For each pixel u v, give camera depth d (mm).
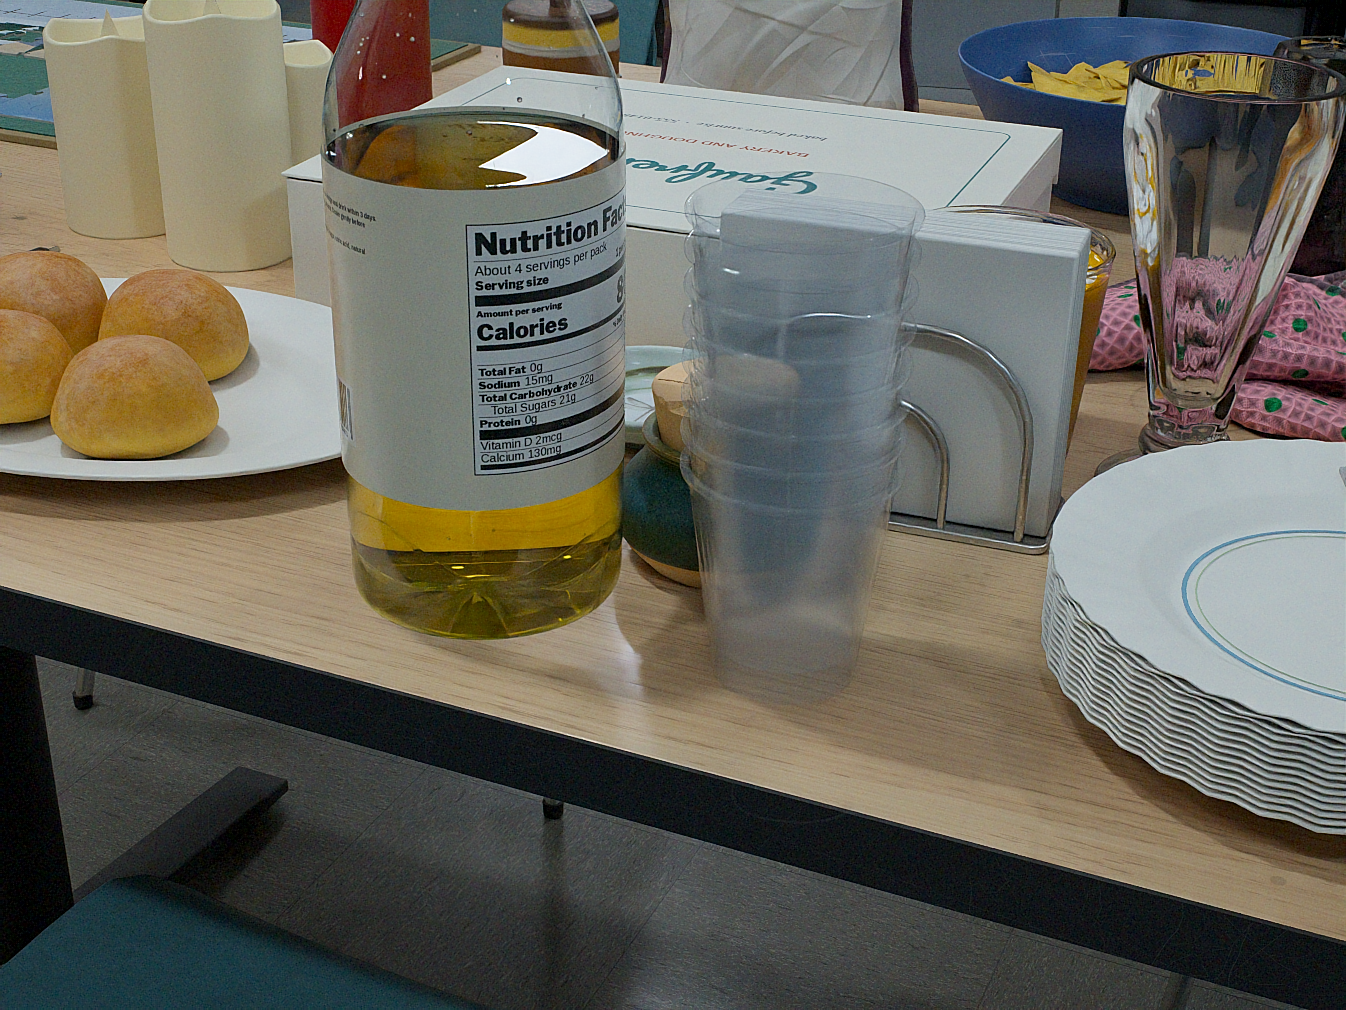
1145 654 616
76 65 1092
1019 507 787
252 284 1071
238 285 1070
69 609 745
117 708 2038
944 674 707
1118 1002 1644
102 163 1116
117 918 1016
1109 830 622
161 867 1731
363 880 1781
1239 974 592
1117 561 687
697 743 664
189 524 808
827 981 1663
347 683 699
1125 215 1205
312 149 1167
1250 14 2854
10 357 865
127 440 836
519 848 1828
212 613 741
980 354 765
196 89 1041
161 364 844
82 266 955
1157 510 726
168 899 1038
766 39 1303
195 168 1062
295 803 1888
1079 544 690
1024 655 720
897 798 636
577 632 731
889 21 1286
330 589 759
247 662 716
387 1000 974
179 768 1940
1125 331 953
